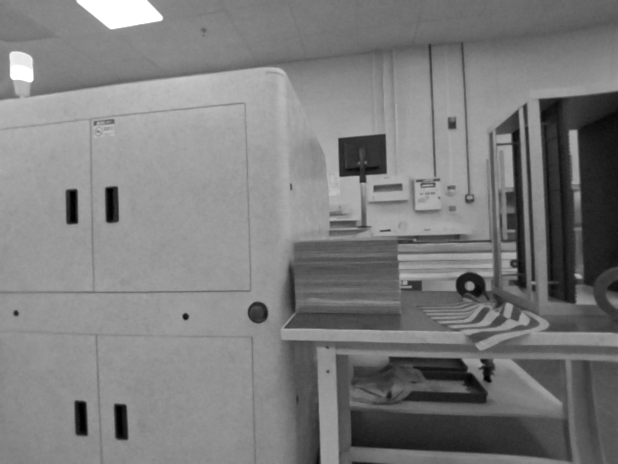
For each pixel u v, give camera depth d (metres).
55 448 1.202
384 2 3.564
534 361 2.717
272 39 4.190
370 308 0.991
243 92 1.096
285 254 1.087
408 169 4.462
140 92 1.156
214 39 4.148
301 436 1.175
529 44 4.228
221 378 1.101
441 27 4.024
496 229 1.251
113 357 1.166
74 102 1.199
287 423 1.074
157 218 1.142
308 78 4.692
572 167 4.089
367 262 0.992
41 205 1.219
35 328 1.220
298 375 1.159
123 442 1.158
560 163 0.944
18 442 1.227
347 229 2.296
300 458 1.147
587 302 0.925
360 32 4.097
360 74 4.575
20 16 3.618
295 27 3.963
